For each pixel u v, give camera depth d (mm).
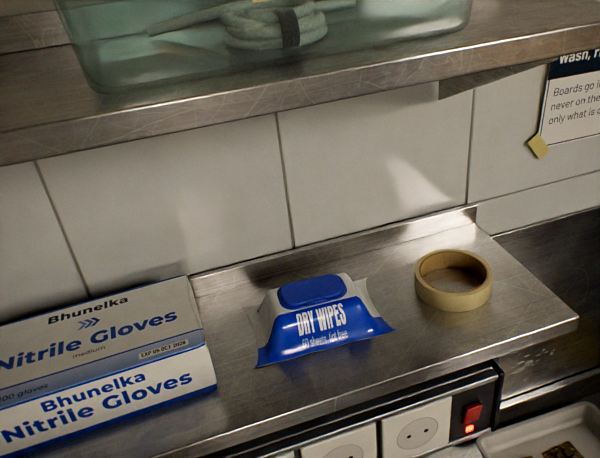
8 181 550
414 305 629
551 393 1041
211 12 439
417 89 647
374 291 656
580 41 414
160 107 338
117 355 509
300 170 650
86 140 333
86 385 488
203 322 634
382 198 710
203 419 519
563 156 777
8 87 391
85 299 644
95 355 512
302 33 396
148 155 582
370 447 585
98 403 502
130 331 535
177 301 569
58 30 483
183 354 510
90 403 498
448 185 735
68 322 555
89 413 504
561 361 1022
